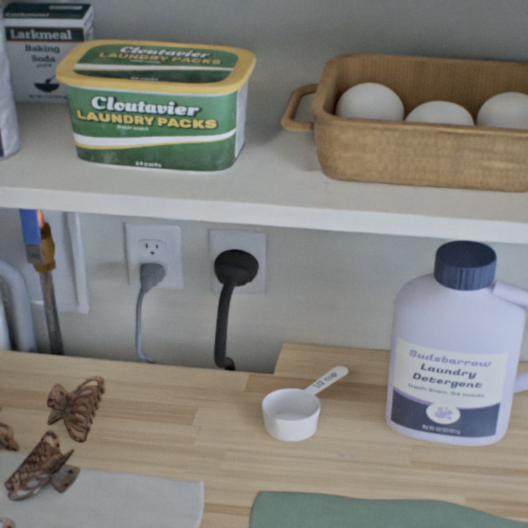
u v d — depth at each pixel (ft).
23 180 4.381
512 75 4.557
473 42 4.805
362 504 4.970
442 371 5.014
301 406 5.413
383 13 4.784
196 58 4.357
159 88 4.180
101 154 4.416
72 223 5.577
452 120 4.293
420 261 5.490
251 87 4.994
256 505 4.970
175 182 4.362
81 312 5.898
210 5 4.868
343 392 5.562
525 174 4.212
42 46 4.734
